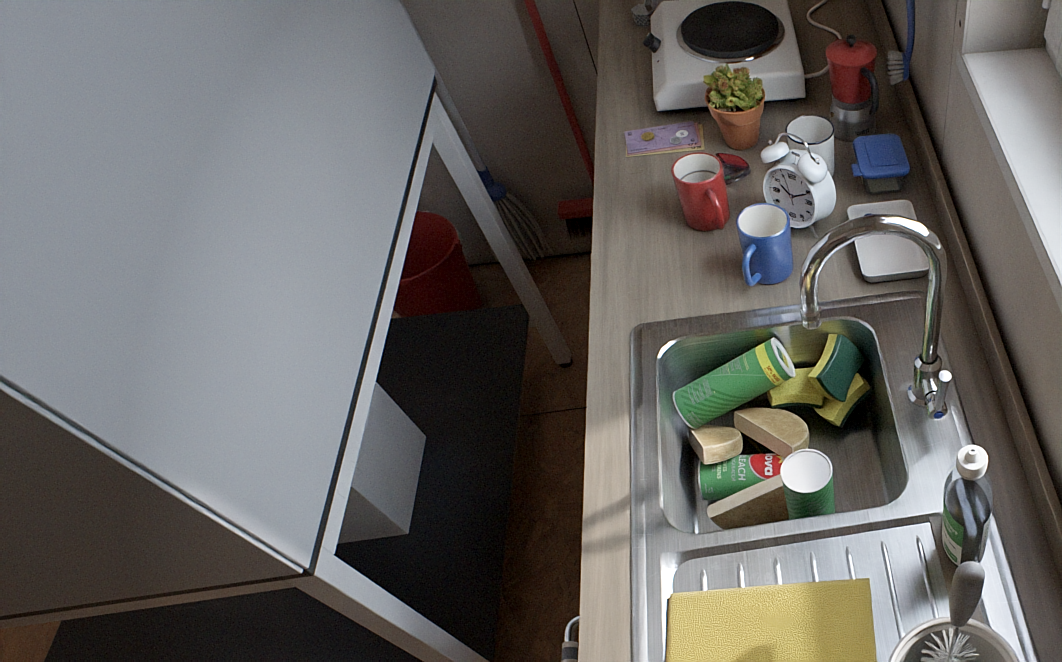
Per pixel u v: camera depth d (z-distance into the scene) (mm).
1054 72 1044
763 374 1082
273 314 907
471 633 1514
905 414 1018
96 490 711
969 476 740
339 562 992
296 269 962
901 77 1242
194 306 787
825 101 1409
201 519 777
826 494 950
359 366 1073
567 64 1923
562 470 1995
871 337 1112
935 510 939
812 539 922
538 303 1958
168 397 738
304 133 1019
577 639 1749
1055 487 939
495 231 1750
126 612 1529
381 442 1575
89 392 656
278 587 953
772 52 1373
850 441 1177
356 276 1097
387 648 1496
